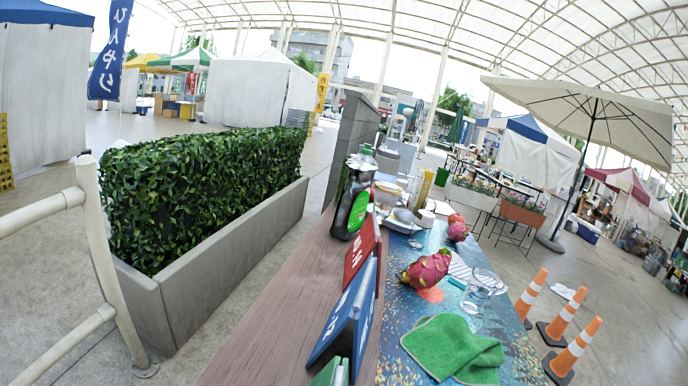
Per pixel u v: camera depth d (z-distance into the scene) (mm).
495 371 330
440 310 490
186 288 898
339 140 2210
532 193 6197
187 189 883
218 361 296
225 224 1229
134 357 699
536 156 5817
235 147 1194
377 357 360
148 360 762
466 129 11794
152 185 694
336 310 385
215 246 1059
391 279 572
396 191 574
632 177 4929
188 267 889
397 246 735
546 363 1045
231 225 1203
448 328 404
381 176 1215
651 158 1993
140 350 708
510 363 354
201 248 972
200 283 996
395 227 831
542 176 5922
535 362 350
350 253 588
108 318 561
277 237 1892
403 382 317
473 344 354
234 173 1176
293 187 1945
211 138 1101
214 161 1055
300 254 600
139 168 646
